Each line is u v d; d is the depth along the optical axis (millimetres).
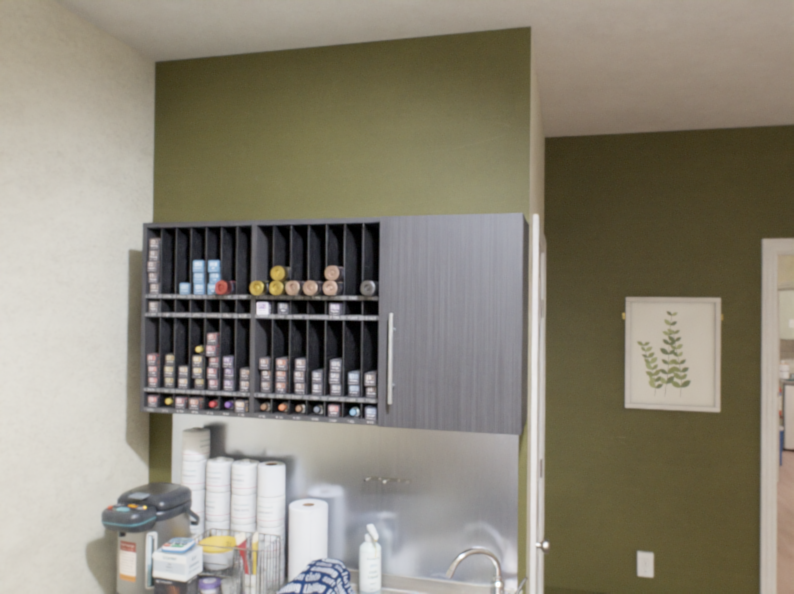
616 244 3329
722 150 3211
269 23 2072
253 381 1981
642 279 3295
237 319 2010
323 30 2121
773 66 2391
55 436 1955
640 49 2247
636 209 3307
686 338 3230
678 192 3258
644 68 2425
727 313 3194
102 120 2142
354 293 2007
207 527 2202
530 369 2190
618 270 3324
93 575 2118
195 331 2072
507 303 1773
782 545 5040
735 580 3168
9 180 1786
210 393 2016
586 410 3353
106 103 2160
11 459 1800
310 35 2161
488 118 2100
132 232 2295
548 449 3398
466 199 2114
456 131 2126
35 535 1884
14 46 1798
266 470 2149
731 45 2204
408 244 1845
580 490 3355
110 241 2184
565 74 2497
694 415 3225
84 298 2068
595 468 3338
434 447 2124
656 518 3261
